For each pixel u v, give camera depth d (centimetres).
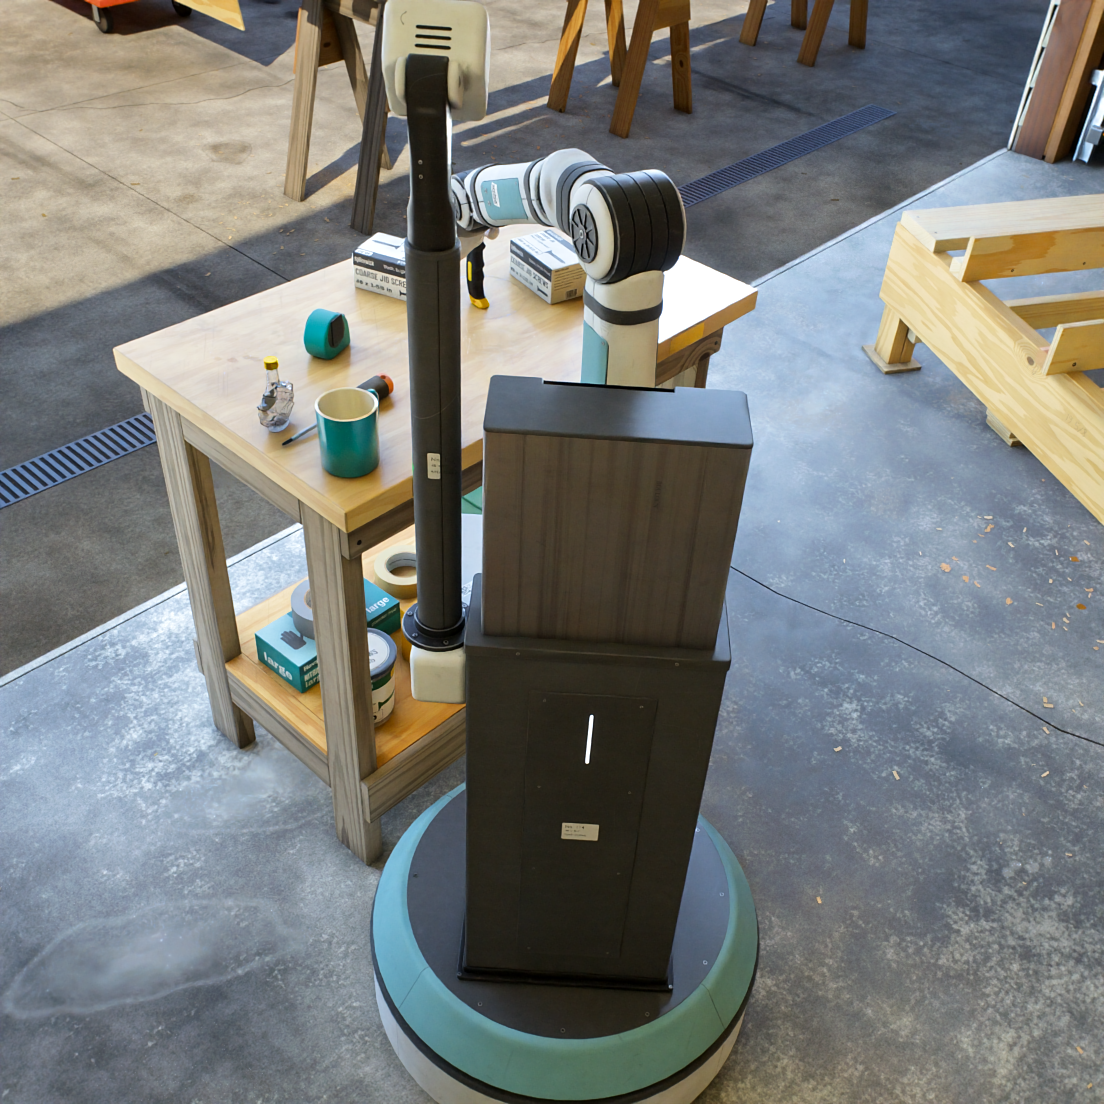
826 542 296.3
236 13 497.2
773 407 341.6
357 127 479.8
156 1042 191.7
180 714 243.2
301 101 411.8
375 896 192.3
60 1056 189.3
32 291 367.6
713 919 183.3
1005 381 306.5
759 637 269.2
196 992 198.3
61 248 389.3
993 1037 199.7
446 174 106.4
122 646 256.7
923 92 546.2
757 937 188.9
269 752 237.0
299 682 215.1
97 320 357.1
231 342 188.0
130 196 420.9
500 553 125.2
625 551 124.4
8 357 339.2
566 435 115.3
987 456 328.5
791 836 228.2
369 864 218.3
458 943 177.9
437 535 131.4
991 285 405.8
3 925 205.9
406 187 440.0
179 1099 185.1
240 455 171.4
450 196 108.9
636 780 145.1
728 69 556.2
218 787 229.9
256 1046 191.9
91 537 283.0
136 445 310.8
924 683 261.0
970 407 347.0
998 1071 195.3
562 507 121.0
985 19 635.1
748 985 182.5
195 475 194.8
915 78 560.0
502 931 167.2
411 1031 175.5
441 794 231.3
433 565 134.2
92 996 197.0
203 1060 189.8
